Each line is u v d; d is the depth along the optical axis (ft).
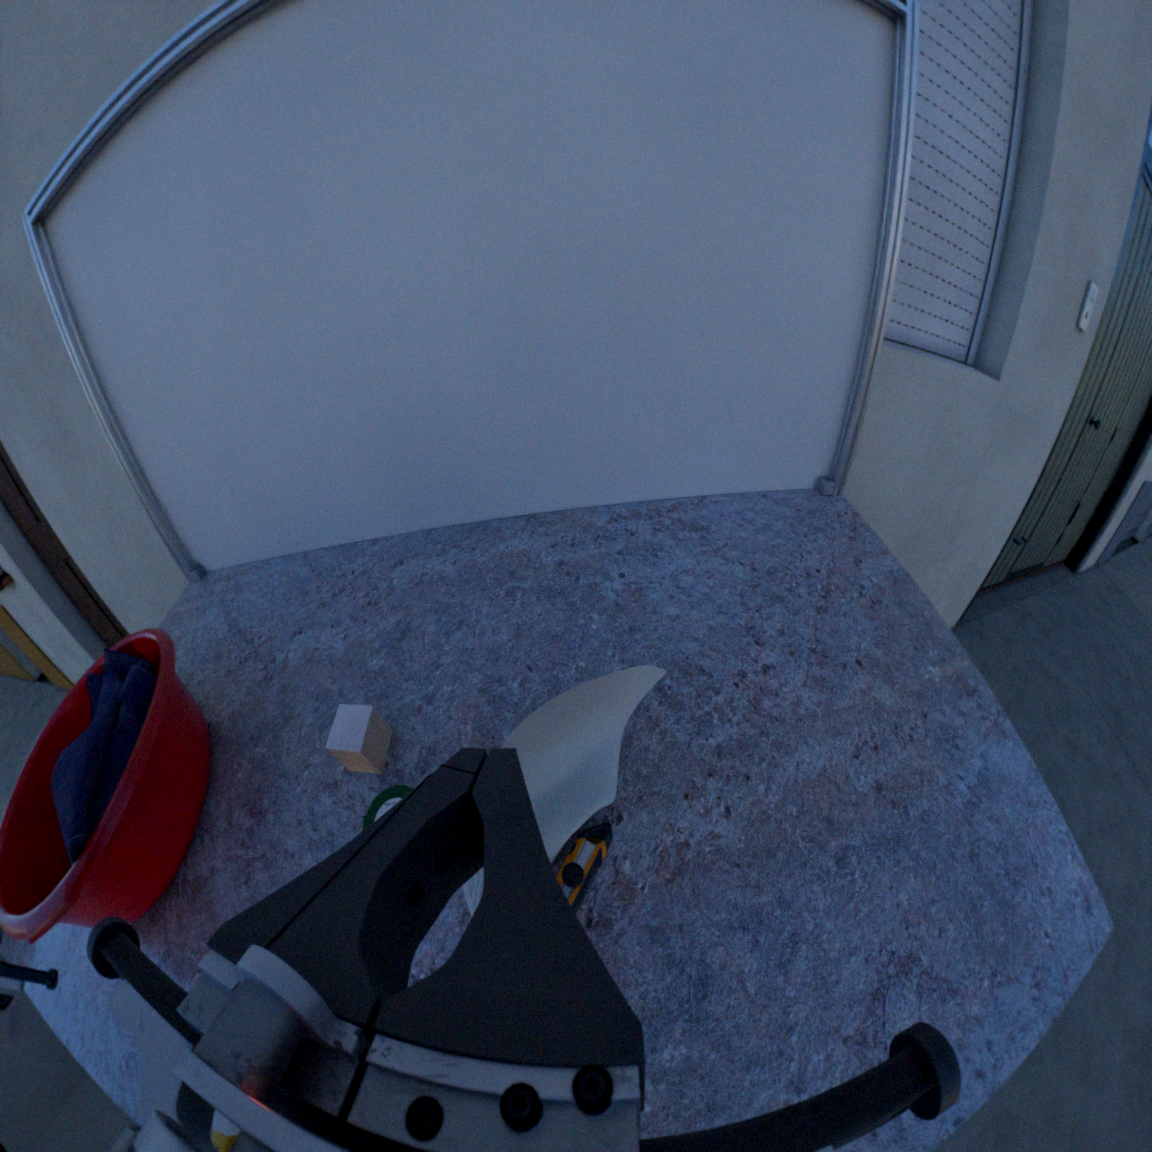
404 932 0.191
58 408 0.964
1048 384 1.812
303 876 0.167
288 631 1.544
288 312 1.225
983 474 2.465
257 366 1.320
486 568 1.819
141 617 2.416
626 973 0.687
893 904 0.663
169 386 1.178
